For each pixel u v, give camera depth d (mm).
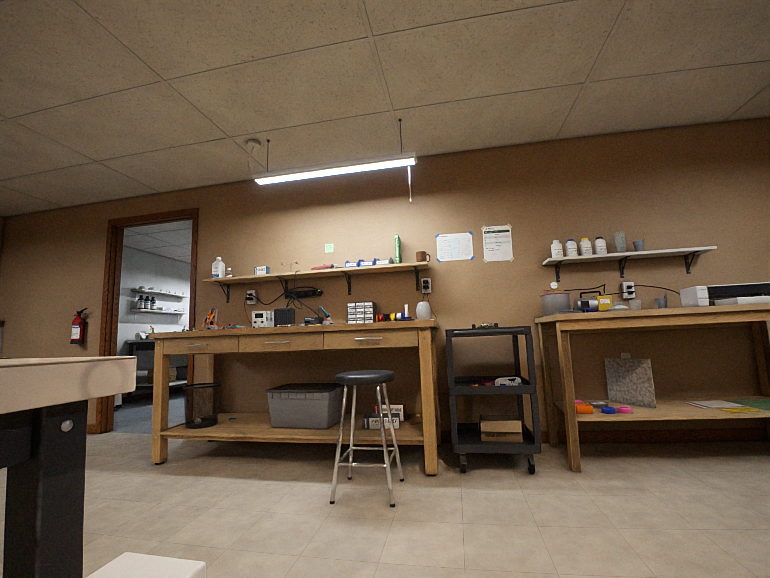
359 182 3021
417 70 1974
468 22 1664
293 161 2940
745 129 2498
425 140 2705
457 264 2778
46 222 3654
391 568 1204
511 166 2793
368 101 2224
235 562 1261
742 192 2453
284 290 2988
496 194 2788
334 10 1578
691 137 2564
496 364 2631
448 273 2782
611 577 1093
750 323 2320
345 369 2842
